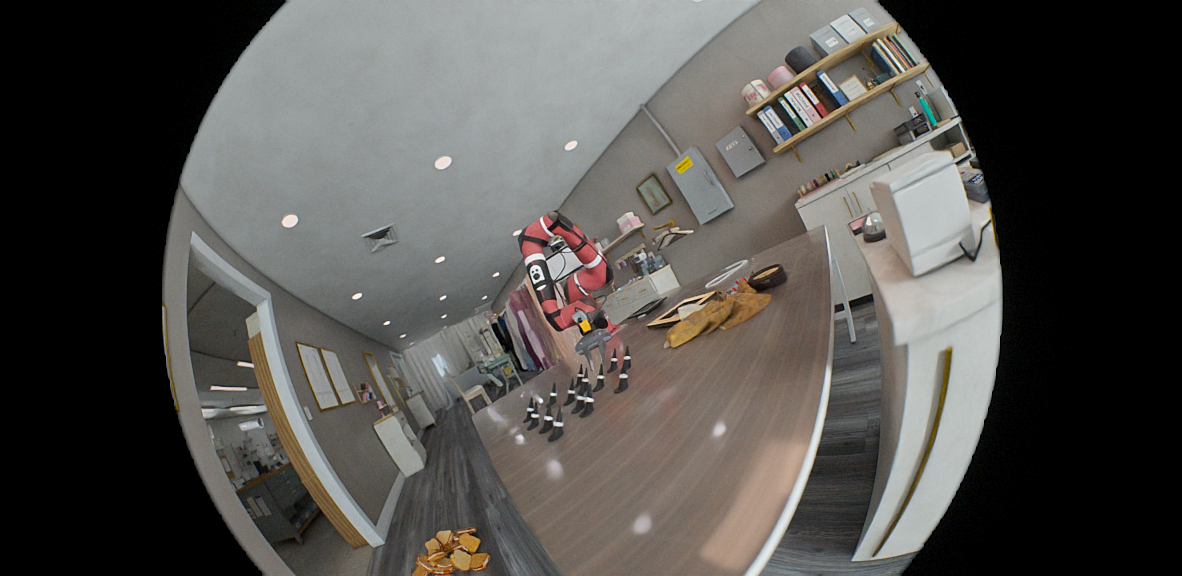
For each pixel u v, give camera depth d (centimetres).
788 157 139.5
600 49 122.3
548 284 103.8
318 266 157.6
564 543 21.0
